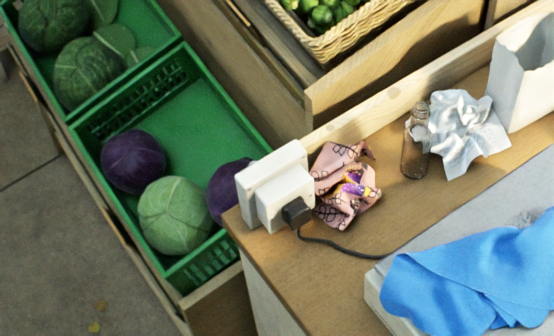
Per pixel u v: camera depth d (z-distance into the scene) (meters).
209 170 1.801
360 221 1.410
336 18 1.463
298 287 1.338
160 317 2.189
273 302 1.511
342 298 1.334
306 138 1.399
